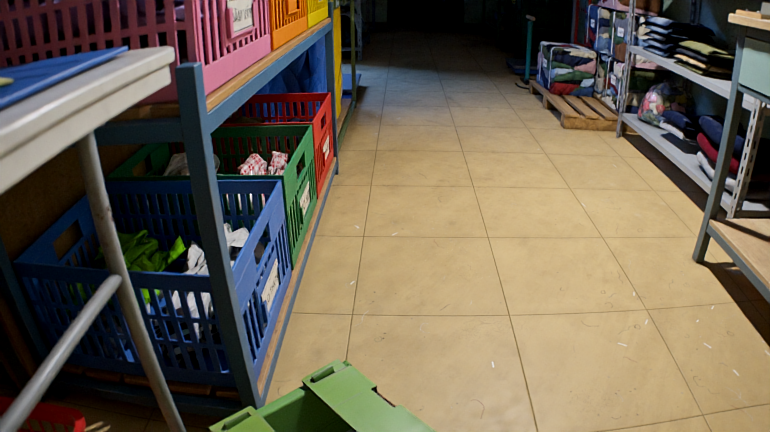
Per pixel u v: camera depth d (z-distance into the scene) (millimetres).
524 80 3737
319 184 1689
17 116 266
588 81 2976
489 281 1389
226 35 737
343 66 4245
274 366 1030
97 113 357
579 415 938
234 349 811
